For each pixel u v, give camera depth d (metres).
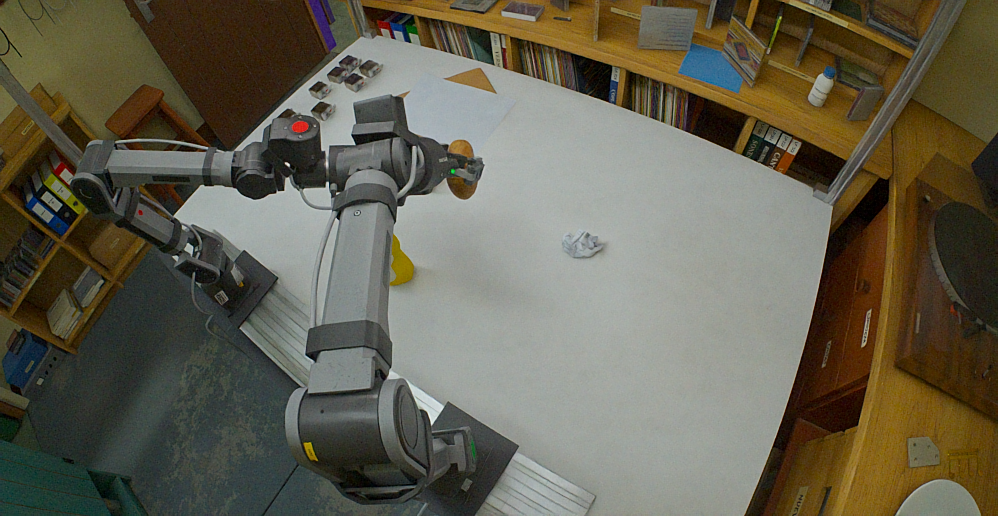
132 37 1.600
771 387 0.687
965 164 0.785
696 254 0.842
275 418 1.440
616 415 0.700
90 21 1.364
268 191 0.611
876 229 0.845
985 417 0.489
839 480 0.624
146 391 1.512
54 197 1.344
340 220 0.397
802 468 0.792
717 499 0.603
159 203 1.945
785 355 0.713
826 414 0.819
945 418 0.511
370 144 0.447
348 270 0.350
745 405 0.678
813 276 0.787
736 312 0.770
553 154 1.009
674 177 0.946
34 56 1.183
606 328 0.783
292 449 0.263
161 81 1.857
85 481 1.010
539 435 0.695
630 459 0.658
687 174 0.948
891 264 0.682
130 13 1.407
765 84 0.961
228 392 1.501
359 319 0.317
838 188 0.829
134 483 1.292
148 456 1.357
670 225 0.883
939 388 0.541
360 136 0.491
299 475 1.327
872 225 0.877
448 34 1.383
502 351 0.779
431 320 0.822
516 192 0.961
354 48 1.345
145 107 1.578
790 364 0.703
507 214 0.932
